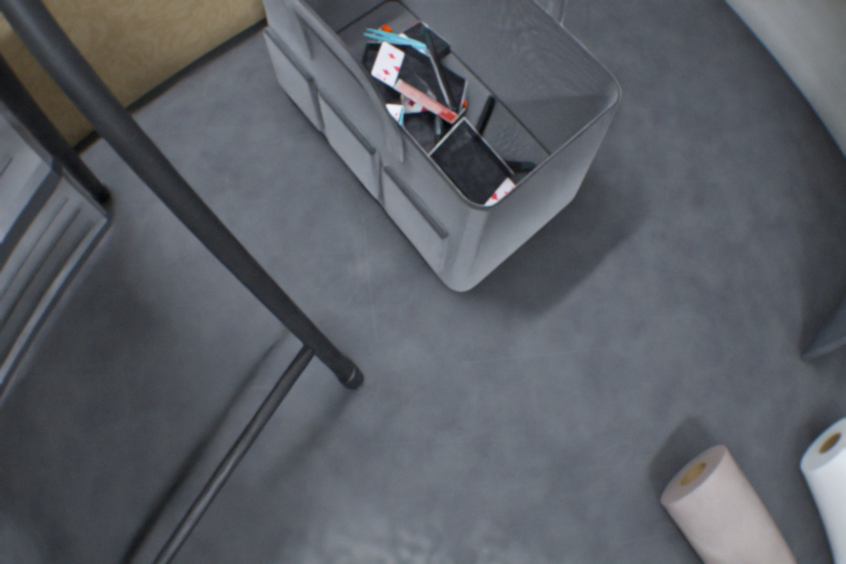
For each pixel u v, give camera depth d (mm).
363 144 630
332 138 719
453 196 536
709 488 570
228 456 561
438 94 768
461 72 810
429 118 787
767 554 543
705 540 575
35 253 494
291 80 708
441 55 796
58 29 253
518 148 778
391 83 734
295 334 560
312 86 664
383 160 642
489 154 741
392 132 543
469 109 794
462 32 761
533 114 748
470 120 789
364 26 832
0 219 250
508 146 778
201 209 394
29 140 265
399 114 752
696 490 574
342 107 649
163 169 352
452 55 819
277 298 504
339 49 475
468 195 733
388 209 707
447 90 755
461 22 745
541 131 759
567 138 716
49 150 527
